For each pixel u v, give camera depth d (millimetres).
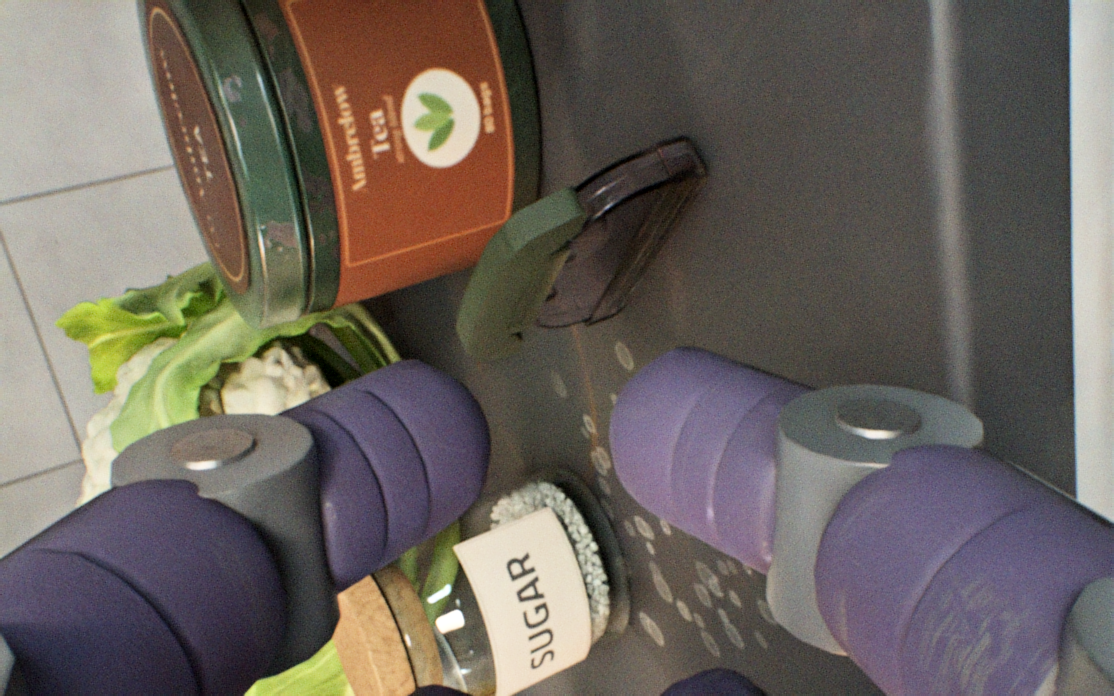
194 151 335
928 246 212
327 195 305
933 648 82
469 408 122
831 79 221
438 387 120
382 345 481
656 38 268
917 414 102
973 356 217
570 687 472
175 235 693
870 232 224
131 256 683
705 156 265
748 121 247
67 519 92
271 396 427
